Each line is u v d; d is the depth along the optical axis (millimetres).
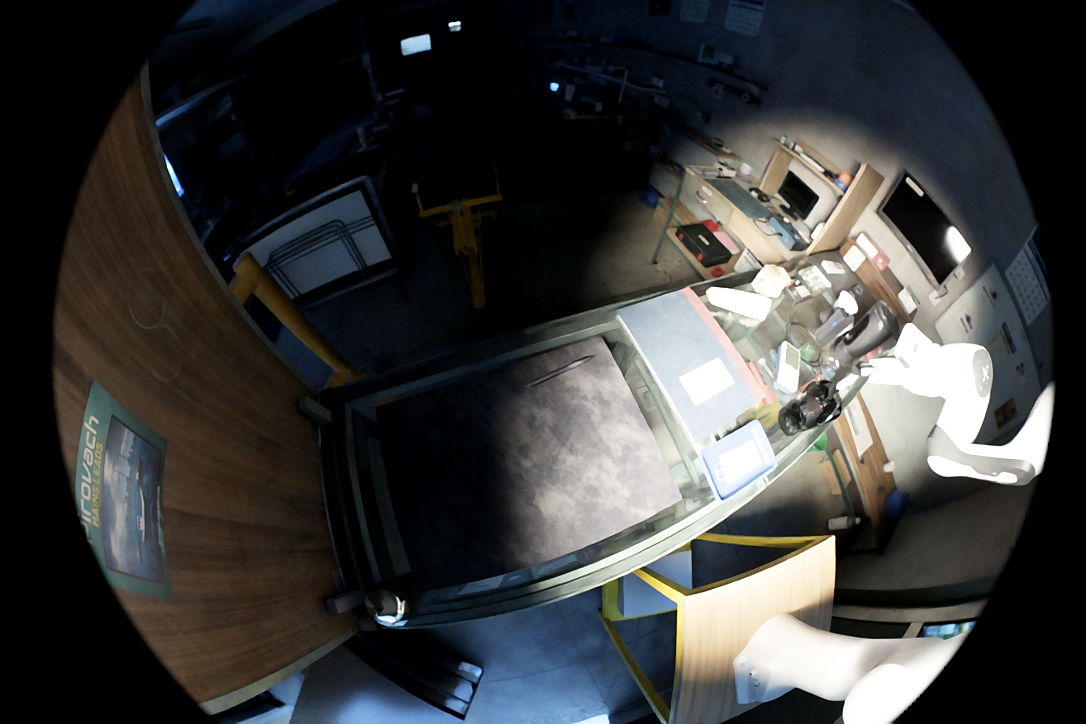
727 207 1151
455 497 408
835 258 816
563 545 378
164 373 95
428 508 395
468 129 3520
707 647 270
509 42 4006
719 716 162
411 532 372
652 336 546
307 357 1528
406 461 430
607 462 445
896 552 466
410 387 533
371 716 288
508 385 508
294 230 1089
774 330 1039
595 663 794
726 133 1402
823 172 793
